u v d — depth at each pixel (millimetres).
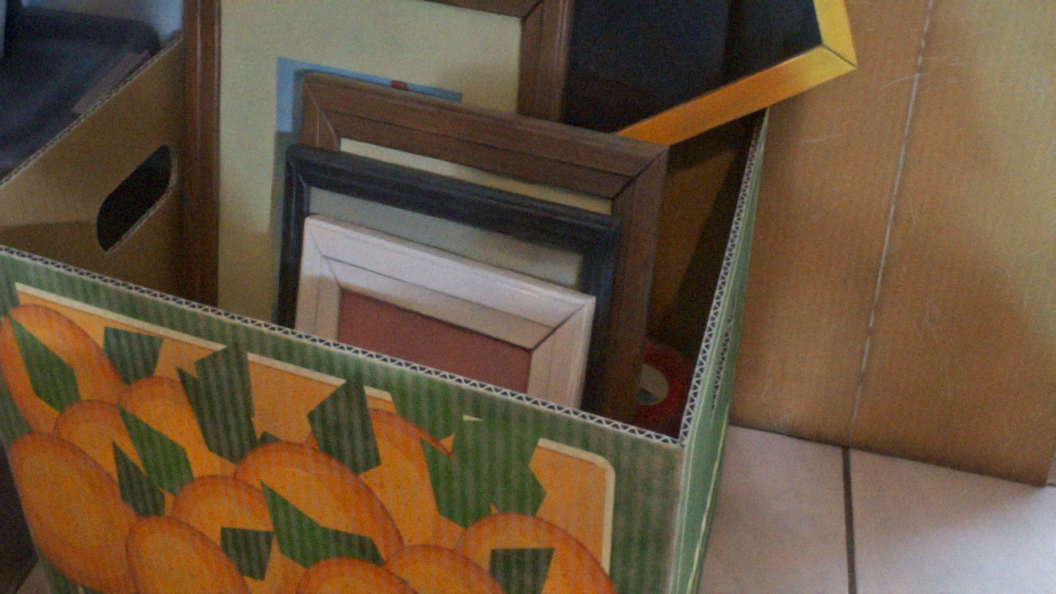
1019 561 768
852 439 848
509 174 604
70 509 613
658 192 578
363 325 622
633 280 588
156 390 534
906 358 808
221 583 593
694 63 658
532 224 582
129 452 566
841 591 747
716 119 615
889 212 767
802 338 824
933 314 789
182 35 714
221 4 689
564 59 623
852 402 835
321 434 506
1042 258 751
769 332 829
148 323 512
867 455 846
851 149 756
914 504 808
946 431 823
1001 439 814
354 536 533
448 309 590
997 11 696
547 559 491
